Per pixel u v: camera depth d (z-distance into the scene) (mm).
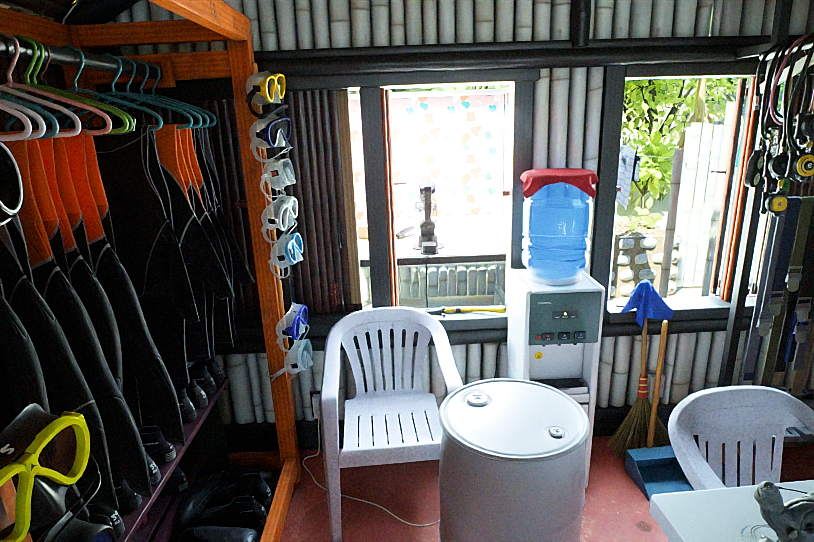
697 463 1484
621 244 4491
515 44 2109
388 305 2454
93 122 1930
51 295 1050
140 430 1674
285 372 2254
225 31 1656
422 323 2384
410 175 4197
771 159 1768
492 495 1482
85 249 1151
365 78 2134
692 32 2137
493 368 2578
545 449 1463
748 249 2099
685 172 4554
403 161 4167
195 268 1796
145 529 1931
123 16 2069
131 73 1672
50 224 1046
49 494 599
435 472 2480
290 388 2331
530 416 1626
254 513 2040
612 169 2283
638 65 2140
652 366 2600
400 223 4073
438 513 2221
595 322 2057
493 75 2141
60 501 616
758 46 1973
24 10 1875
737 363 2598
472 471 1507
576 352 2215
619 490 2307
